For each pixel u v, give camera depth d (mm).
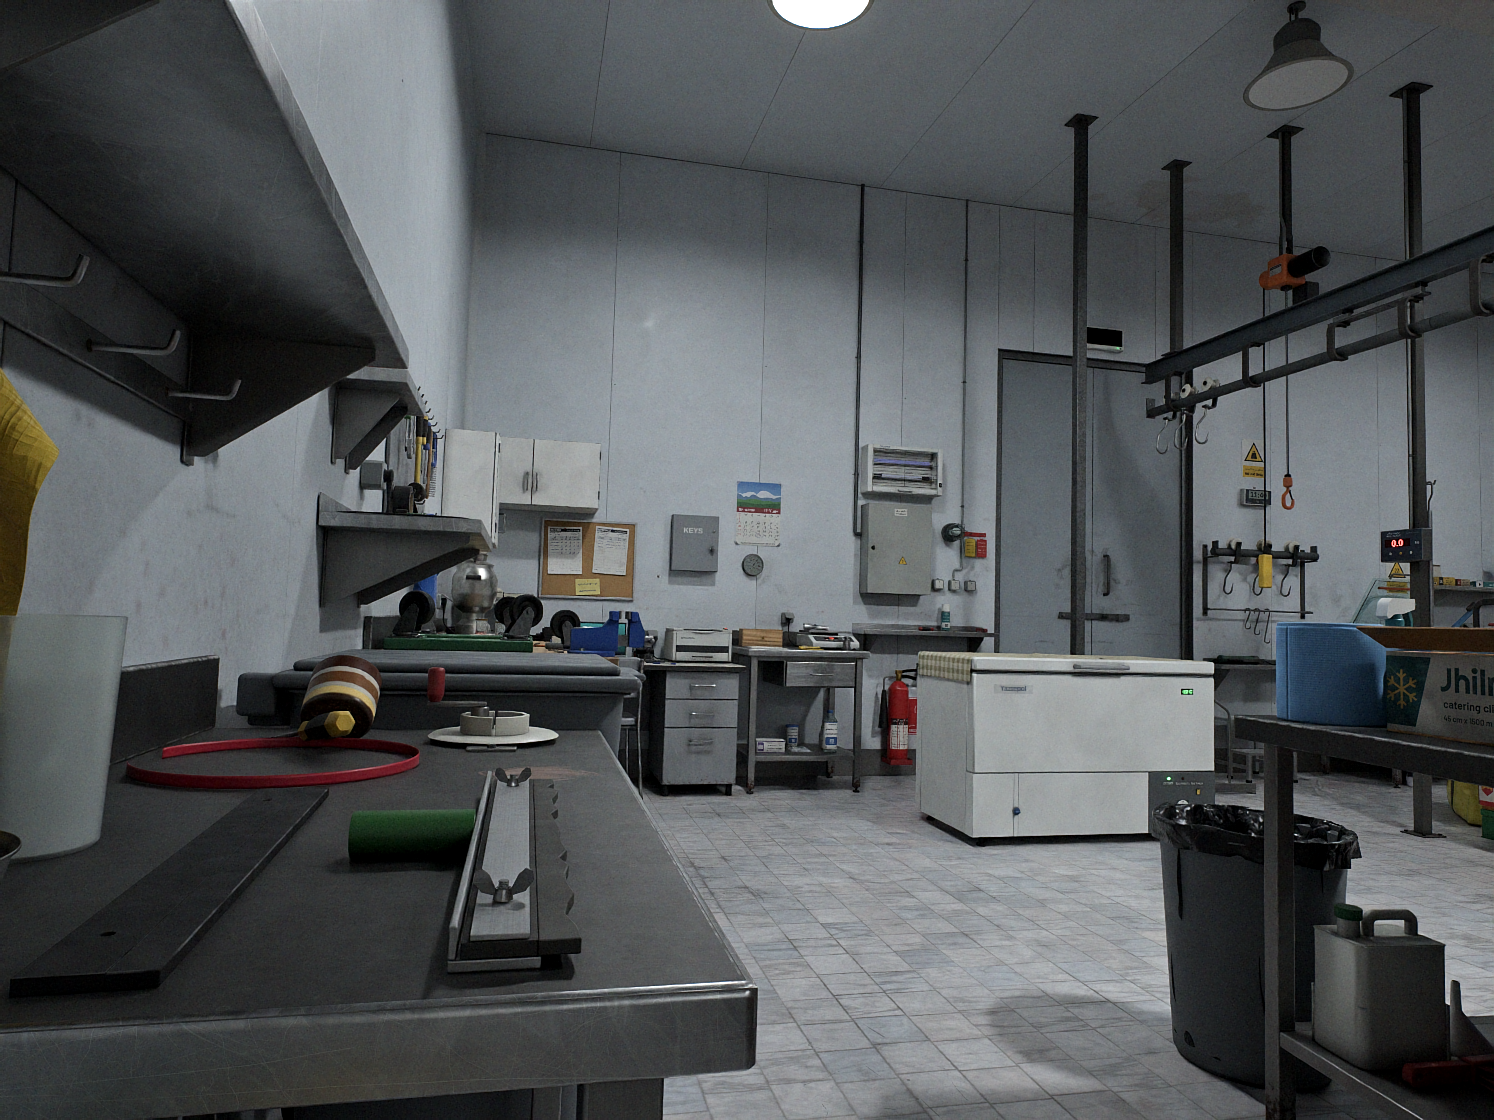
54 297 860
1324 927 1859
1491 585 7270
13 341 796
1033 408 6762
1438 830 5036
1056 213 6829
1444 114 5399
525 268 5946
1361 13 4548
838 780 6046
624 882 606
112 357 964
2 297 762
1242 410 7093
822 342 6367
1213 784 4612
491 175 5931
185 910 501
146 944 449
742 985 444
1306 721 1857
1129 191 6464
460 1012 413
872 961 2832
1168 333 6985
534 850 625
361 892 568
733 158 6169
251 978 432
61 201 821
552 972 451
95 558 965
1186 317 7028
